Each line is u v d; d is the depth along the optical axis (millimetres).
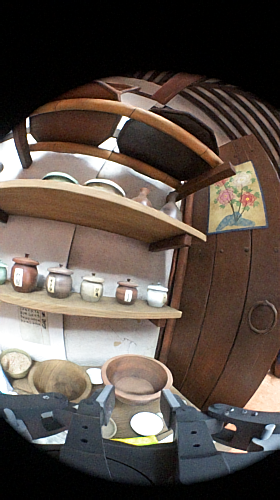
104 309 319
